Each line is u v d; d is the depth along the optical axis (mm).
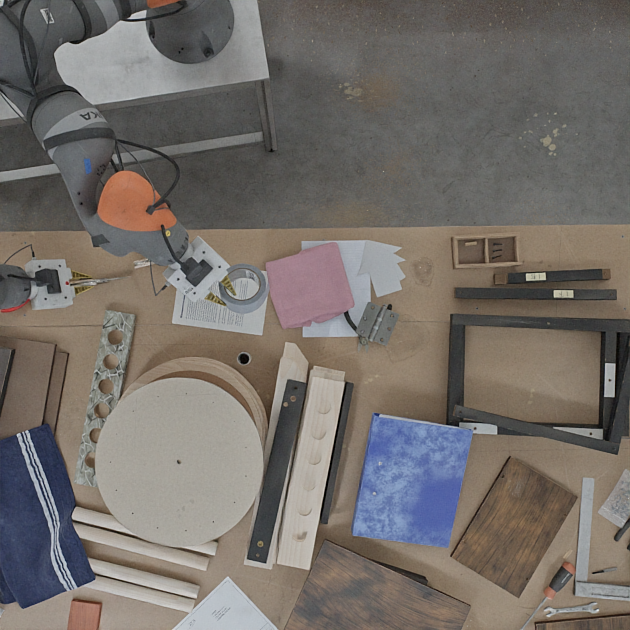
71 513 1668
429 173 2470
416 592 1639
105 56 1804
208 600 1686
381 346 1719
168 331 1719
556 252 1732
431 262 1730
